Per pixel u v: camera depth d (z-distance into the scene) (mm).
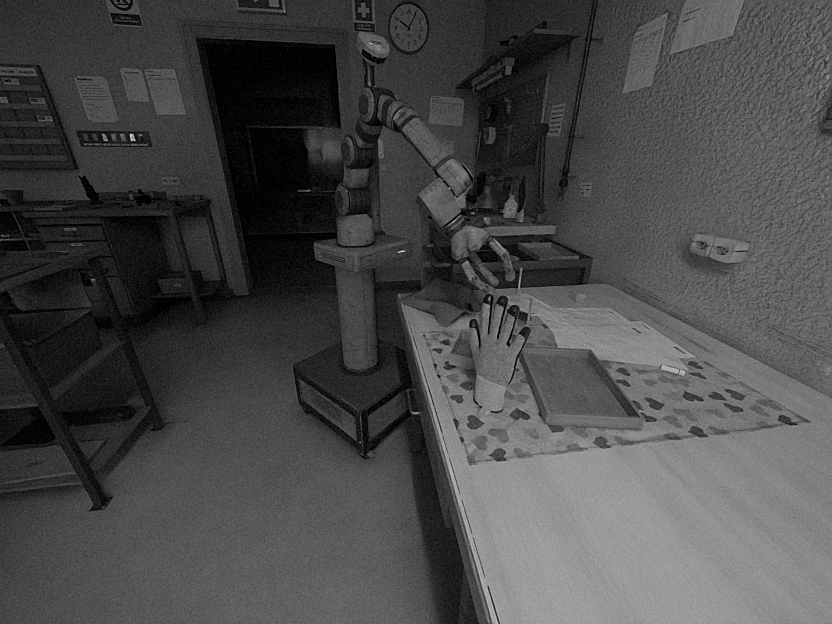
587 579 415
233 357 2245
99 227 2287
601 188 1481
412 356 906
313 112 5683
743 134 924
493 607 388
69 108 2503
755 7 881
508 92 2281
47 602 1011
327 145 5554
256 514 1262
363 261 1282
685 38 1069
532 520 482
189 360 2209
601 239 1499
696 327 1087
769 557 439
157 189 2796
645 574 420
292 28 2500
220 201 2892
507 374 633
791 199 829
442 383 771
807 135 793
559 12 1711
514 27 2194
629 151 1317
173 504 1297
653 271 1237
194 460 1485
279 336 2510
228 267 3132
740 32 918
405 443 1579
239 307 2986
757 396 734
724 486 533
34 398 1072
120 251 2433
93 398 1860
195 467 1451
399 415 1592
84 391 1914
